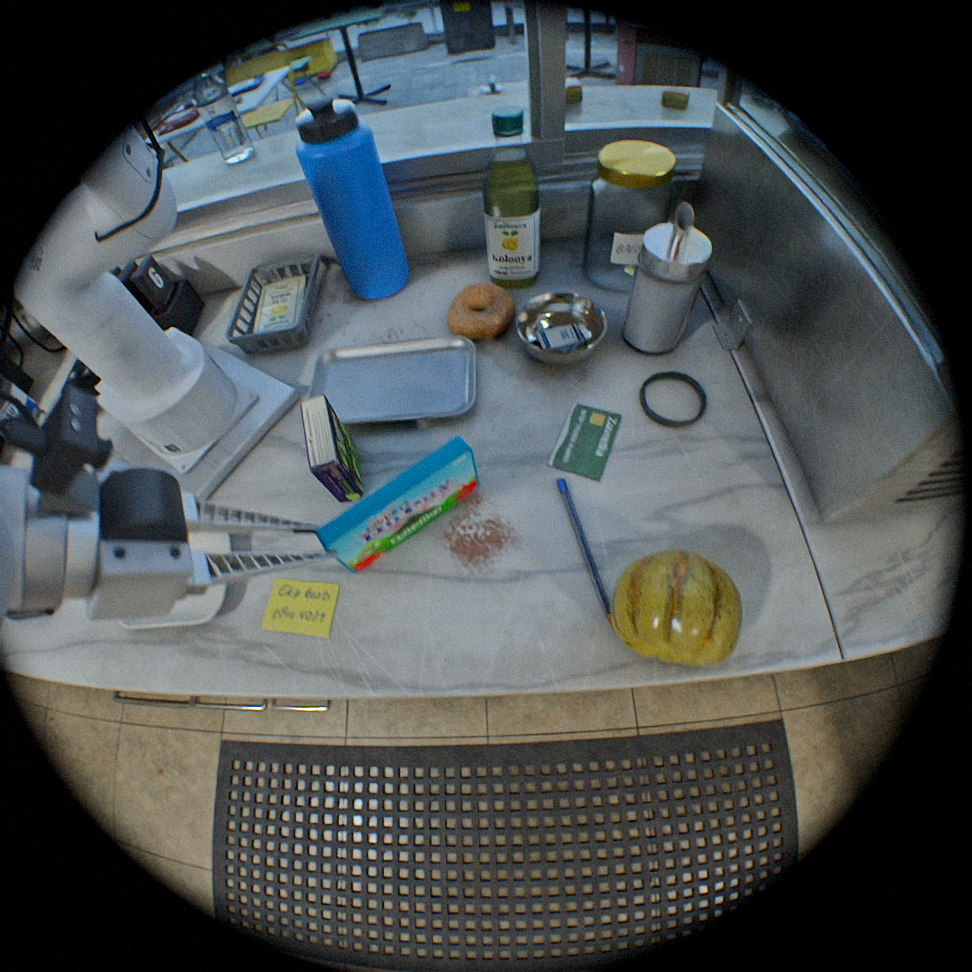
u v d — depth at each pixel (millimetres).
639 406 461
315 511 450
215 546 439
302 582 414
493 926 911
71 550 197
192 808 1111
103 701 1280
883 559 354
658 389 468
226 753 1174
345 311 589
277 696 370
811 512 384
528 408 477
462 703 1179
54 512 191
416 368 518
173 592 242
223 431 490
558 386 486
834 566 359
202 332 614
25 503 183
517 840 1009
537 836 1008
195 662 391
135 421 421
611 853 961
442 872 984
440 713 1173
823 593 354
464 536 416
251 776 1134
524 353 514
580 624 368
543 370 499
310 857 1025
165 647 400
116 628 415
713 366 474
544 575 391
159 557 226
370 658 376
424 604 392
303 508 453
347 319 581
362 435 487
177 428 445
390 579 406
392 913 946
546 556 398
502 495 432
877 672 1052
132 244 303
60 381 622
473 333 518
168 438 451
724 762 1018
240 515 318
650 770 1037
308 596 407
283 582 417
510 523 417
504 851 993
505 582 392
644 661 348
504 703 1166
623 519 406
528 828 1012
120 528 208
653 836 970
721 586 288
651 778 1028
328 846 1035
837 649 328
